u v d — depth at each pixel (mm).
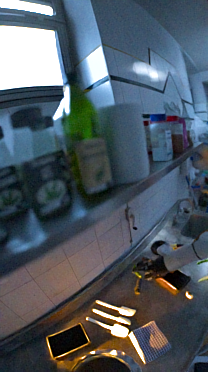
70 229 242
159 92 1003
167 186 1277
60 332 534
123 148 331
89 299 757
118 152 337
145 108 889
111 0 530
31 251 199
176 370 281
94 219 275
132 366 304
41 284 575
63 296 672
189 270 770
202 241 350
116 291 783
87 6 480
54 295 631
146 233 1142
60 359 408
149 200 1076
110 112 304
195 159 1501
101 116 317
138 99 828
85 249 725
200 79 2314
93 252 768
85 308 698
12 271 180
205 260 779
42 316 592
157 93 981
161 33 995
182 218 1317
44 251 214
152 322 502
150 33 860
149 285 767
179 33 1090
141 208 1015
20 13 448
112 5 547
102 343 482
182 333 429
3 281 449
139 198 976
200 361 505
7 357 381
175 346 383
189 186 1619
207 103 2791
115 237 872
